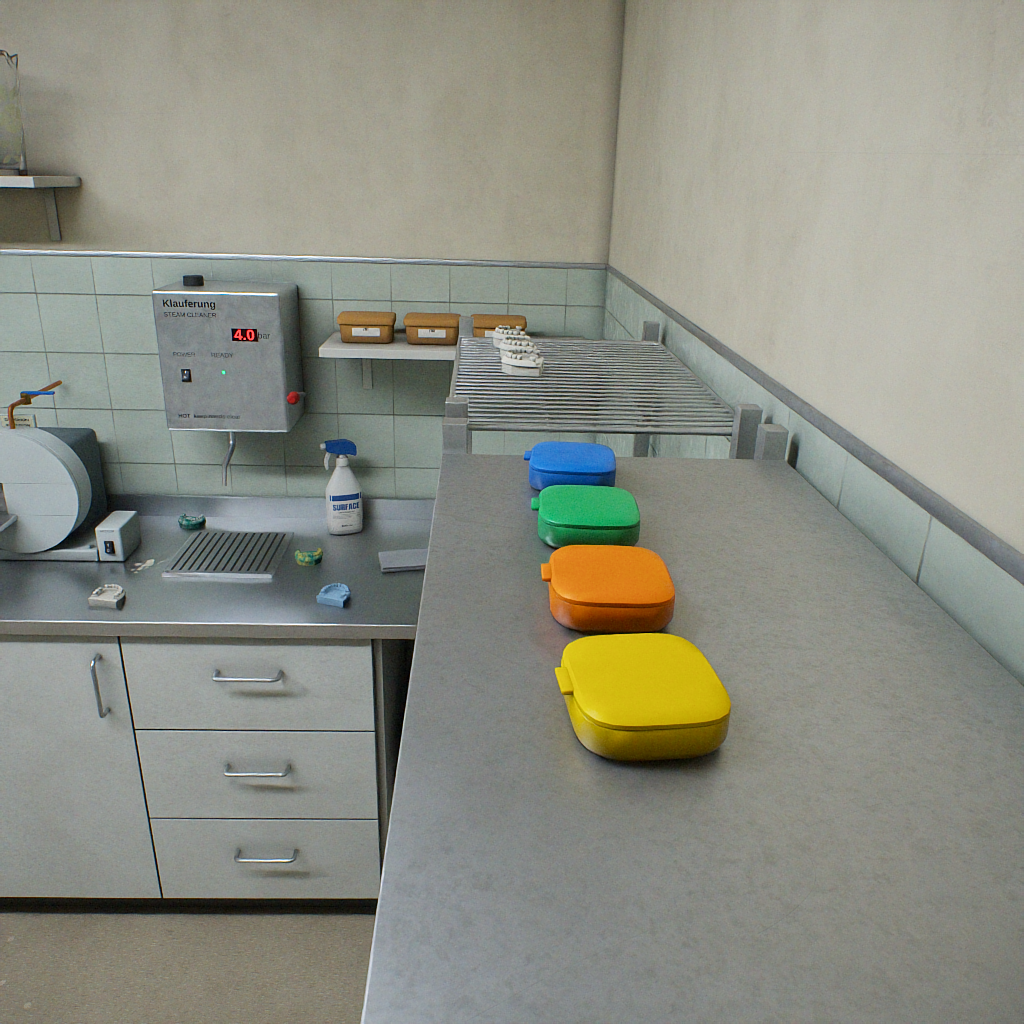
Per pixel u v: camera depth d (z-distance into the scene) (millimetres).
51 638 1840
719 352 1132
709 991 287
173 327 1996
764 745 415
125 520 2096
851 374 739
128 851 2062
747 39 1040
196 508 2359
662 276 1516
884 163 681
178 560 2073
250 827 2047
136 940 2120
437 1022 273
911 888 332
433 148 2055
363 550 2192
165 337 2004
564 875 334
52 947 2090
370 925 2191
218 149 2038
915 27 632
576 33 1974
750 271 1020
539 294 2190
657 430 946
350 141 2043
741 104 1063
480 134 2048
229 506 2360
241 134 2028
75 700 1899
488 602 547
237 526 2313
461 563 600
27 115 1994
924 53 619
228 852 2073
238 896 2126
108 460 2311
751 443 932
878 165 691
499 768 393
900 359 652
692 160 1309
